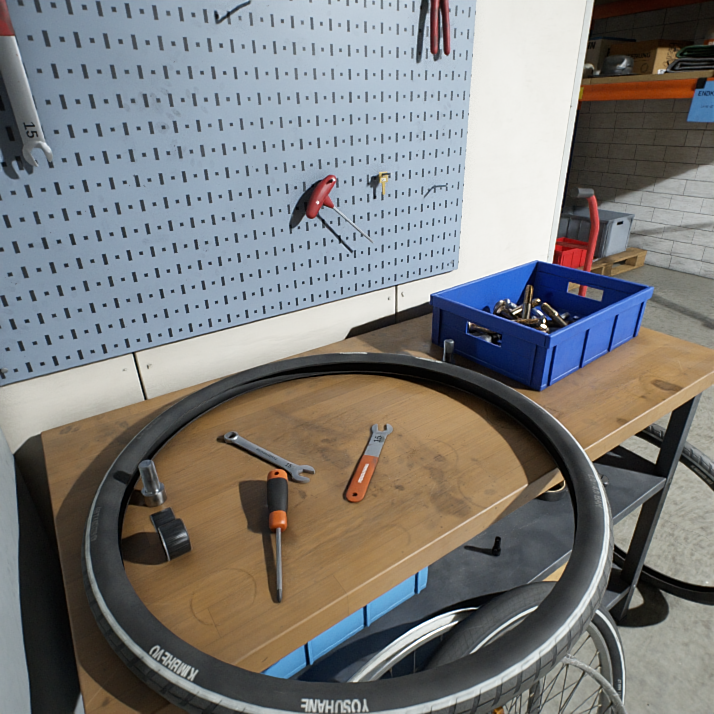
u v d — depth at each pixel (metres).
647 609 1.452
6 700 0.431
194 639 0.510
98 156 0.759
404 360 0.979
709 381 0.989
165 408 0.911
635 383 0.948
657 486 1.154
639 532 1.274
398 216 1.126
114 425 0.865
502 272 1.205
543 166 1.365
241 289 0.974
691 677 1.278
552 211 1.460
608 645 0.959
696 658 1.321
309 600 0.547
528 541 1.013
